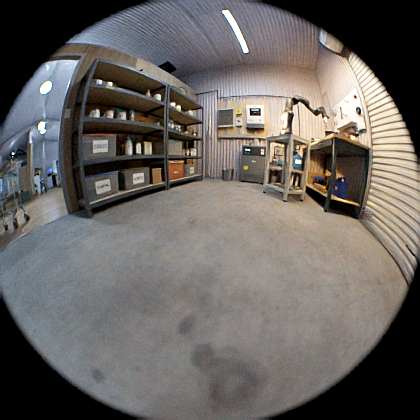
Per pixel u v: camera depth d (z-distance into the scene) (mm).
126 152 1267
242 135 2496
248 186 2237
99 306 271
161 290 388
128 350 169
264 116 2064
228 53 1448
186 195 1574
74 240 582
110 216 959
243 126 2442
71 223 788
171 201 1345
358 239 543
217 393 80
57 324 120
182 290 396
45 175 4688
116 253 544
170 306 332
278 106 1945
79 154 706
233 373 134
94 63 342
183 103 2009
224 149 2842
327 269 401
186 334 248
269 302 330
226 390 87
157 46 1152
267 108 2052
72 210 1011
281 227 814
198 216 989
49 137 3787
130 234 719
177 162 2037
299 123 1847
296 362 113
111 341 176
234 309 324
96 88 591
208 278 450
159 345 206
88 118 652
